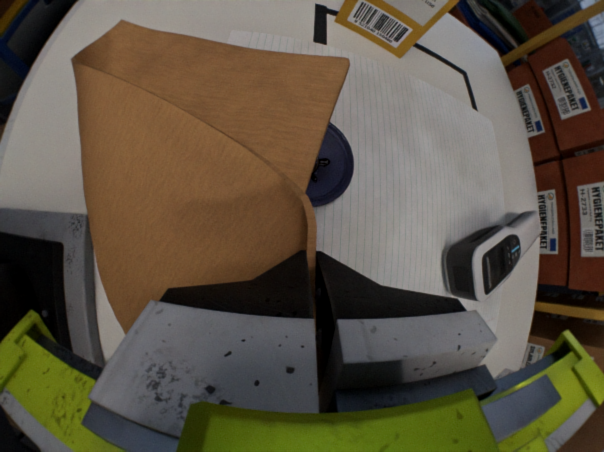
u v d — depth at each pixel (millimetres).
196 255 126
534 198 335
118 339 155
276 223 125
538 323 528
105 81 93
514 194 305
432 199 243
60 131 143
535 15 485
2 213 103
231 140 108
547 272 442
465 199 260
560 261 399
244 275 134
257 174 114
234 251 130
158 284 122
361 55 234
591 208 289
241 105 172
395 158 232
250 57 188
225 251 129
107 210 116
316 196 175
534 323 541
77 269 134
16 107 116
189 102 176
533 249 323
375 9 188
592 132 251
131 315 119
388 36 221
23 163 126
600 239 259
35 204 133
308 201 109
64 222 132
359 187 219
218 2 192
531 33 587
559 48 262
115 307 119
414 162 239
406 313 50
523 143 340
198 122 105
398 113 239
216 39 191
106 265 119
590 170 282
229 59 187
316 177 180
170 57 174
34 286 106
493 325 273
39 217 122
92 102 99
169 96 174
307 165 150
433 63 271
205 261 127
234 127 167
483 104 300
